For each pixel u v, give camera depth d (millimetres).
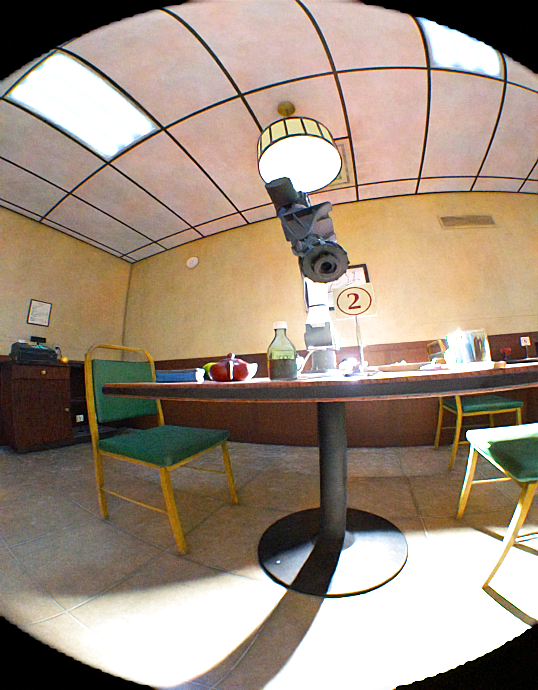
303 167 905
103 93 632
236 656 172
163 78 650
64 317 2157
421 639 153
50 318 1998
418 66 490
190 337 2514
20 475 930
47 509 684
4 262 1469
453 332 1654
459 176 1479
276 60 607
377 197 1971
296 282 2173
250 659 163
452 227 1707
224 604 367
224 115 1051
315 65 639
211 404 2311
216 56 542
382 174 1641
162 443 801
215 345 2387
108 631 168
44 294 1925
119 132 1024
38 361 1511
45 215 1672
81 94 565
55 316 2054
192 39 366
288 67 665
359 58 537
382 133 1178
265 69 681
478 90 509
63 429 1636
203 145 1315
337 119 1095
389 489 1025
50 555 401
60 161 1096
